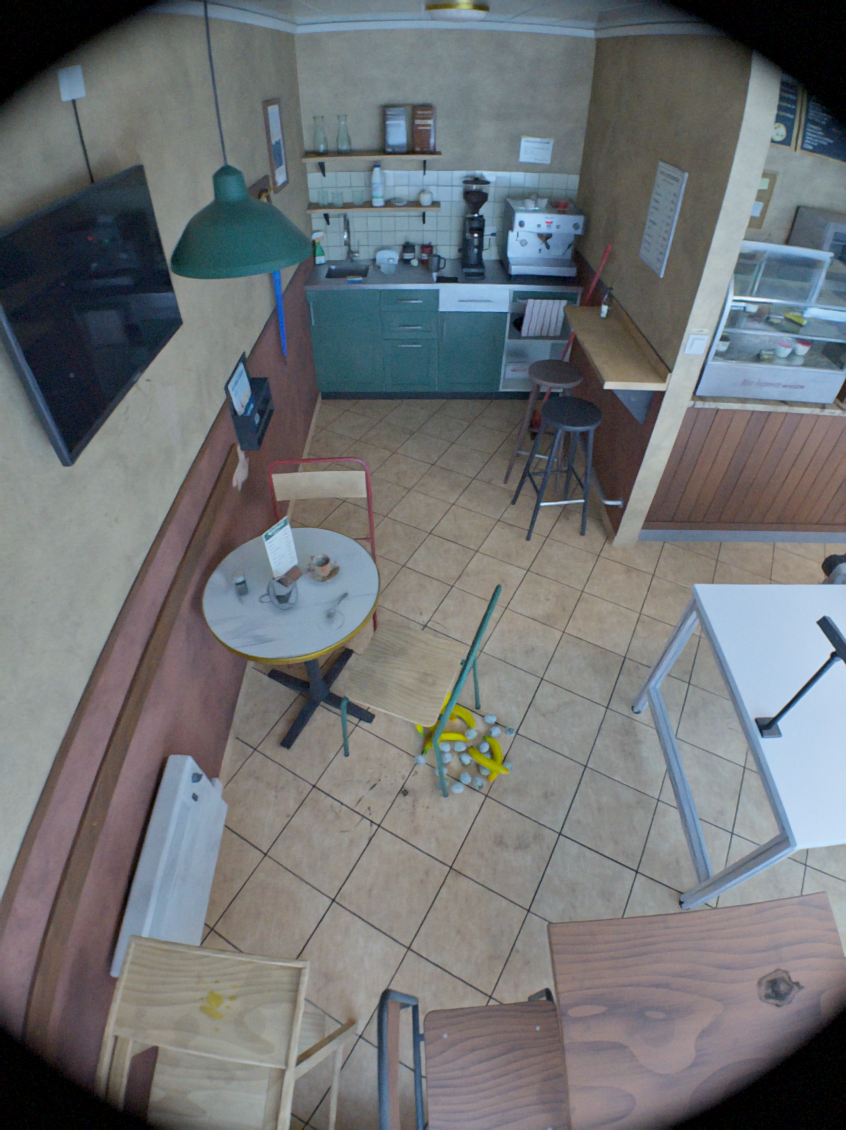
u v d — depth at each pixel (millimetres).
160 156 1435
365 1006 1566
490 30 2819
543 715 2290
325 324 3691
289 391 3153
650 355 2438
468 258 3665
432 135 3155
